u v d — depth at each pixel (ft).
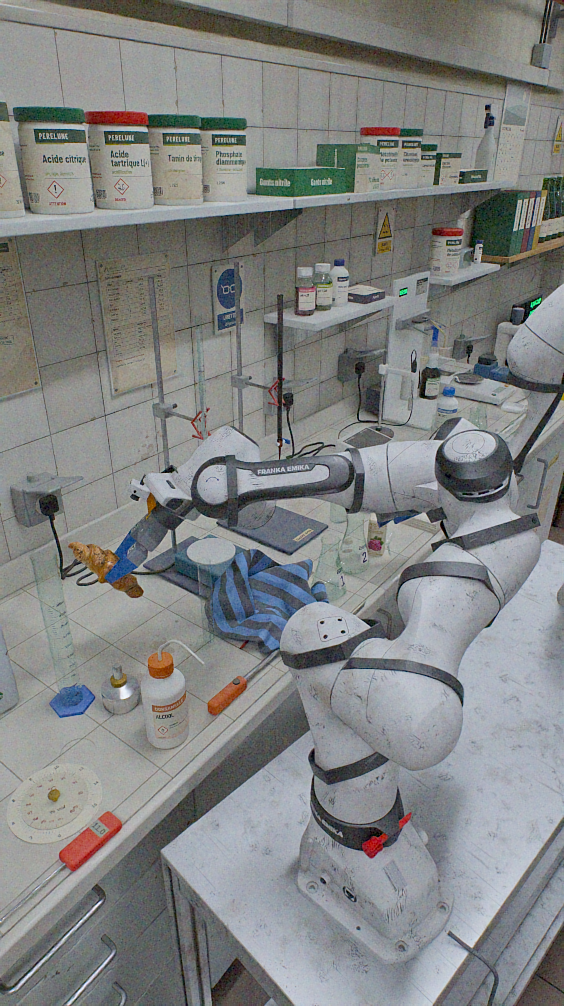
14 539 4.767
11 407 4.434
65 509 5.061
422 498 3.245
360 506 3.324
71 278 4.510
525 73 9.098
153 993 4.085
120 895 3.458
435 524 5.551
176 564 4.937
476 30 7.956
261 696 3.934
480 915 2.831
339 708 2.438
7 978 2.923
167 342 5.363
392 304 6.986
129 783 3.380
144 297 5.035
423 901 2.731
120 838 3.110
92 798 3.288
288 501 6.112
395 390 7.989
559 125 11.026
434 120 7.764
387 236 7.638
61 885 2.908
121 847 3.117
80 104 4.192
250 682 4.027
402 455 3.255
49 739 3.630
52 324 4.497
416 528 5.685
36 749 3.569
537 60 9.388
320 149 5.979
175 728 3.512
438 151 8.059
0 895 2.869
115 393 5.085
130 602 4.734
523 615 4.669
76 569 5.104
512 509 2.942
